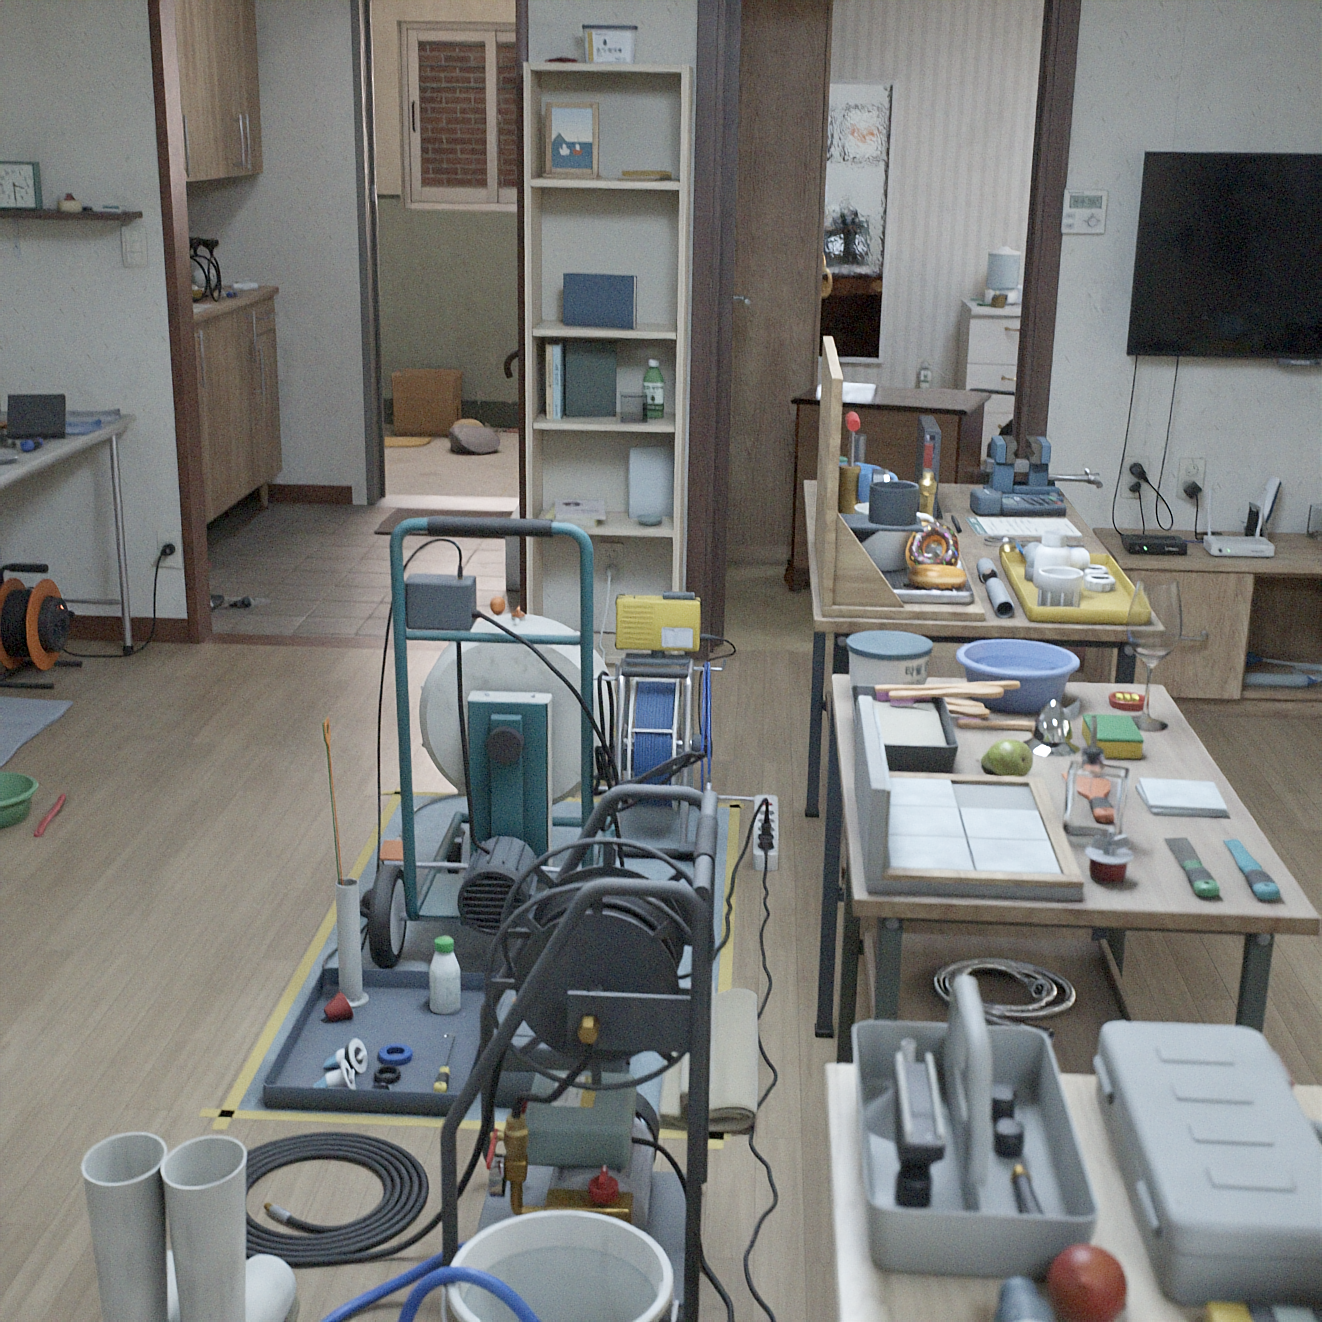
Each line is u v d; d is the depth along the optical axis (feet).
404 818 11.223
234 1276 7.468
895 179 28.208
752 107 20.666
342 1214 9.071
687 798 8.638
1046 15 16.592
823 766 15.369
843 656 10.182
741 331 21.396
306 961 11.727
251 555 22.238
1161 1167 4.521
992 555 11.468
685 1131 9.844
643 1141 8.502
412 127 30.246
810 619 19.819
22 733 15.741
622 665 13.493
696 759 11.153
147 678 17.434
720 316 17.550
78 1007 11.099
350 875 13.043
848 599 9.997
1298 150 16.563
